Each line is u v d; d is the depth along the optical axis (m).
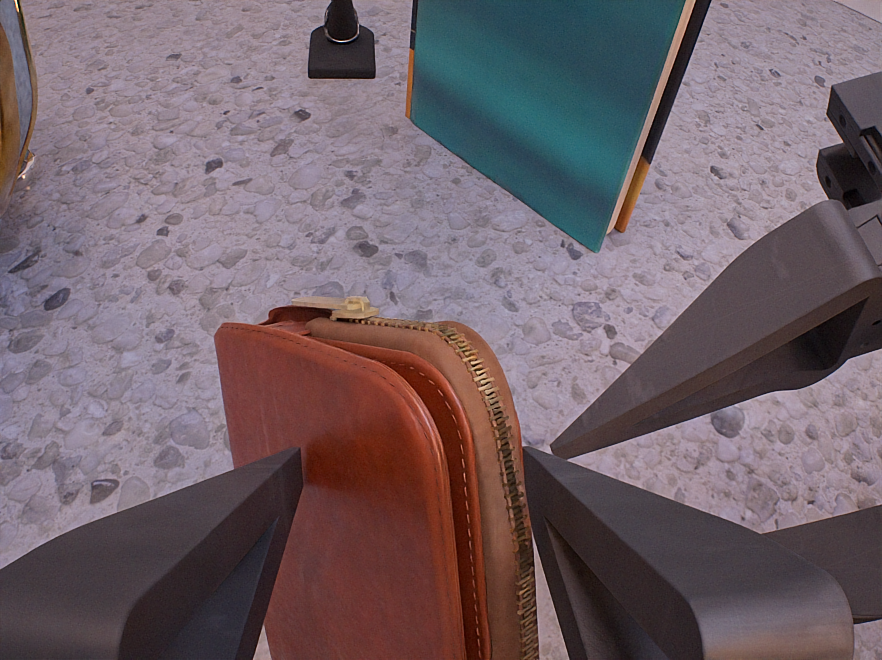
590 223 0.366
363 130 0.427
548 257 0.372
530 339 0.336
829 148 0.167
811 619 0.068
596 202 0.354
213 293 0.336
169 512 0.096
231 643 0.103
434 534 0.115
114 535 0.086
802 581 0.072
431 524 0.115
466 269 0.361
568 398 0.316
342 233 0.369
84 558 0.077
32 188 0.372
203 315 0.327
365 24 0.514
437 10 0.362
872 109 0.141
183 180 0.385
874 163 0.139
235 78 0.454
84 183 0.378
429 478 0.113
